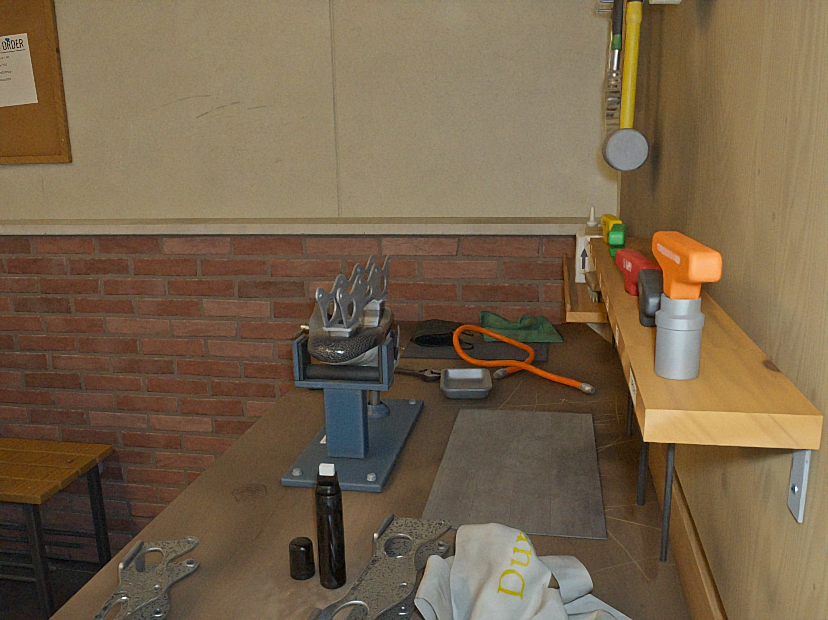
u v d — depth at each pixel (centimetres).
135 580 76.5
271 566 85.2
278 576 83.2
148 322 222.2
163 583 76.4
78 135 228.4
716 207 61.2
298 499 101.2
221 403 223.7
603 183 202.2
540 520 93.7
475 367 157.7
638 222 118.6
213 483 106.5
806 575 37.6
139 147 225.4
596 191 203.0
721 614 63.6
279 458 114.5
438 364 160.4
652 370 43.6
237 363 219.7
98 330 226.2
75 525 245.4
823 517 35.5
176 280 217.0
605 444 116.8
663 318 41.4
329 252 206.2
